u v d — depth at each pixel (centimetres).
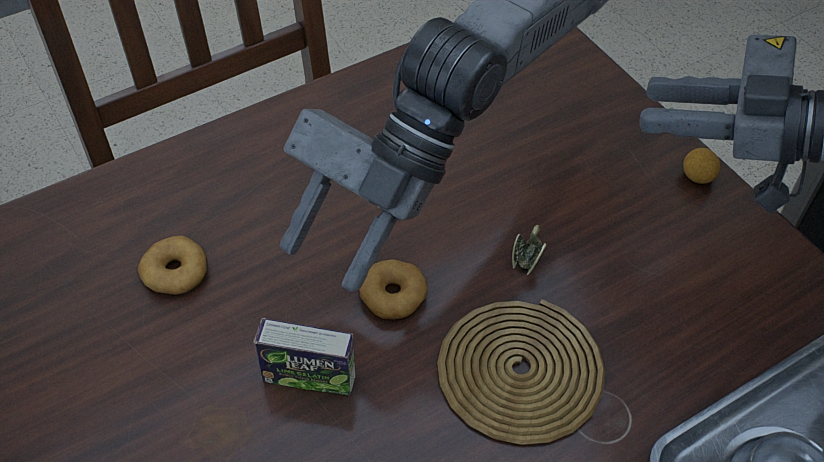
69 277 99.4
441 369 92.7
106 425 89.2
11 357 93.5
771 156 85.6
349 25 240.3
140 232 103.2
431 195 107.2
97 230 103.2
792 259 102.8
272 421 89.8
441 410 90.9
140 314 96.8
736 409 90.8
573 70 120.3
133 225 103.7
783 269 101.9
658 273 101.3
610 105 116.6
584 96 117.4
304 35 146.4
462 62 79.4
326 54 149.9
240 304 97.8
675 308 98.6
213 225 104.0
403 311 95.6
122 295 98.2
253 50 142.7
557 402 90.9
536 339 95.4
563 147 112.1
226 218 104.6
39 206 105.1
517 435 88.8
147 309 97.2
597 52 122.4
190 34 135.6
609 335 96.4
